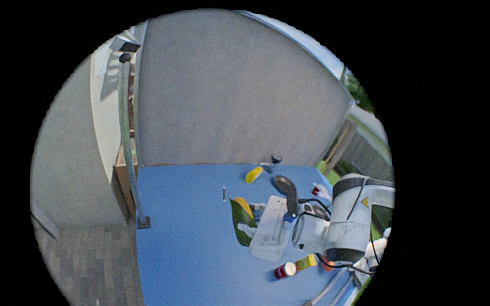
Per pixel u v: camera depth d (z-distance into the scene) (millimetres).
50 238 903
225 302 452
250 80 653
